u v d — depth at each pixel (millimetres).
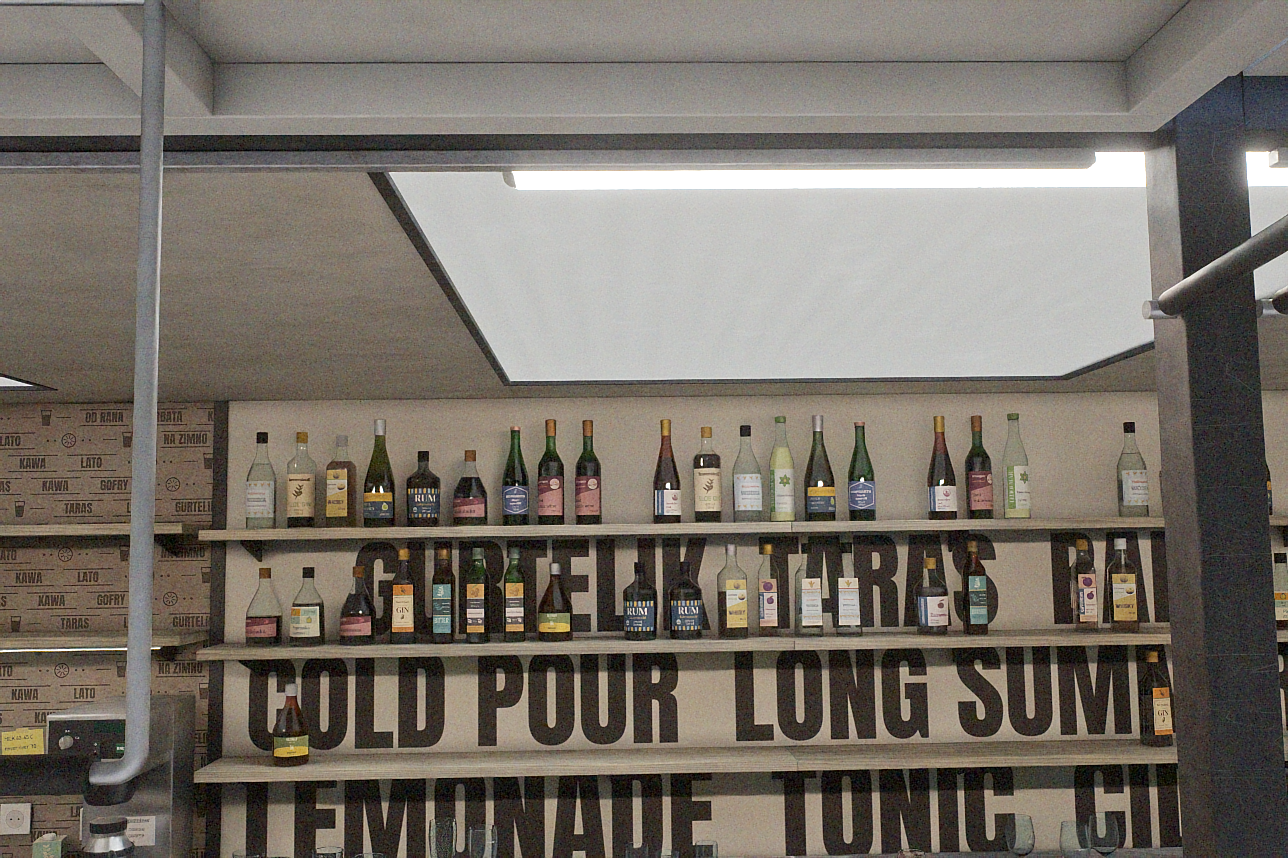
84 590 3411
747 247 1791
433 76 890
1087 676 3473
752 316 2336
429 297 2078
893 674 3457
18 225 1585
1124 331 2565
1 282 1916
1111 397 3553
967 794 3431
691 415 3510
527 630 3437
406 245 1719
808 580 3311
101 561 3420
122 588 3415
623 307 2229
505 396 3458
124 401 3448
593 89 892
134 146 990
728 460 3501
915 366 3035
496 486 3474
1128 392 3556
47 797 3354
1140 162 1183
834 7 810
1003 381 3286
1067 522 3271
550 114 890
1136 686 3474
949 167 1028
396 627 3270
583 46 867
